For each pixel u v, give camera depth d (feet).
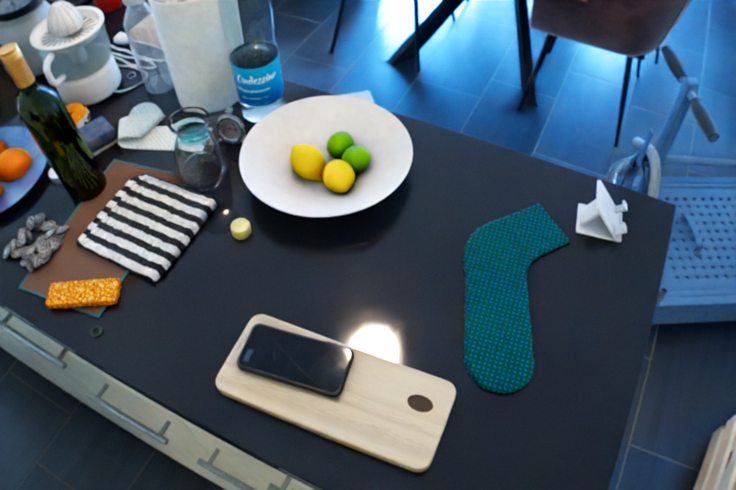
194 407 2.589
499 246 3.077
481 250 3.064
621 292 2.906
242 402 2.586
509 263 3.009
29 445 5.373
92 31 3.567
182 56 3.471
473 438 2.478
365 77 8.743
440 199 3.314
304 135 3.547
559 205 3.269
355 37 9.407
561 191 3.333
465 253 3.054
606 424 2.487
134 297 2.957
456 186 3.372
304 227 3.214
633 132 7.920
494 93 8.459
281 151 3.463
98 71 3.786
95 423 5.533
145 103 3.904
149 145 3.641
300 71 8.879
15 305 2.934
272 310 2.898
